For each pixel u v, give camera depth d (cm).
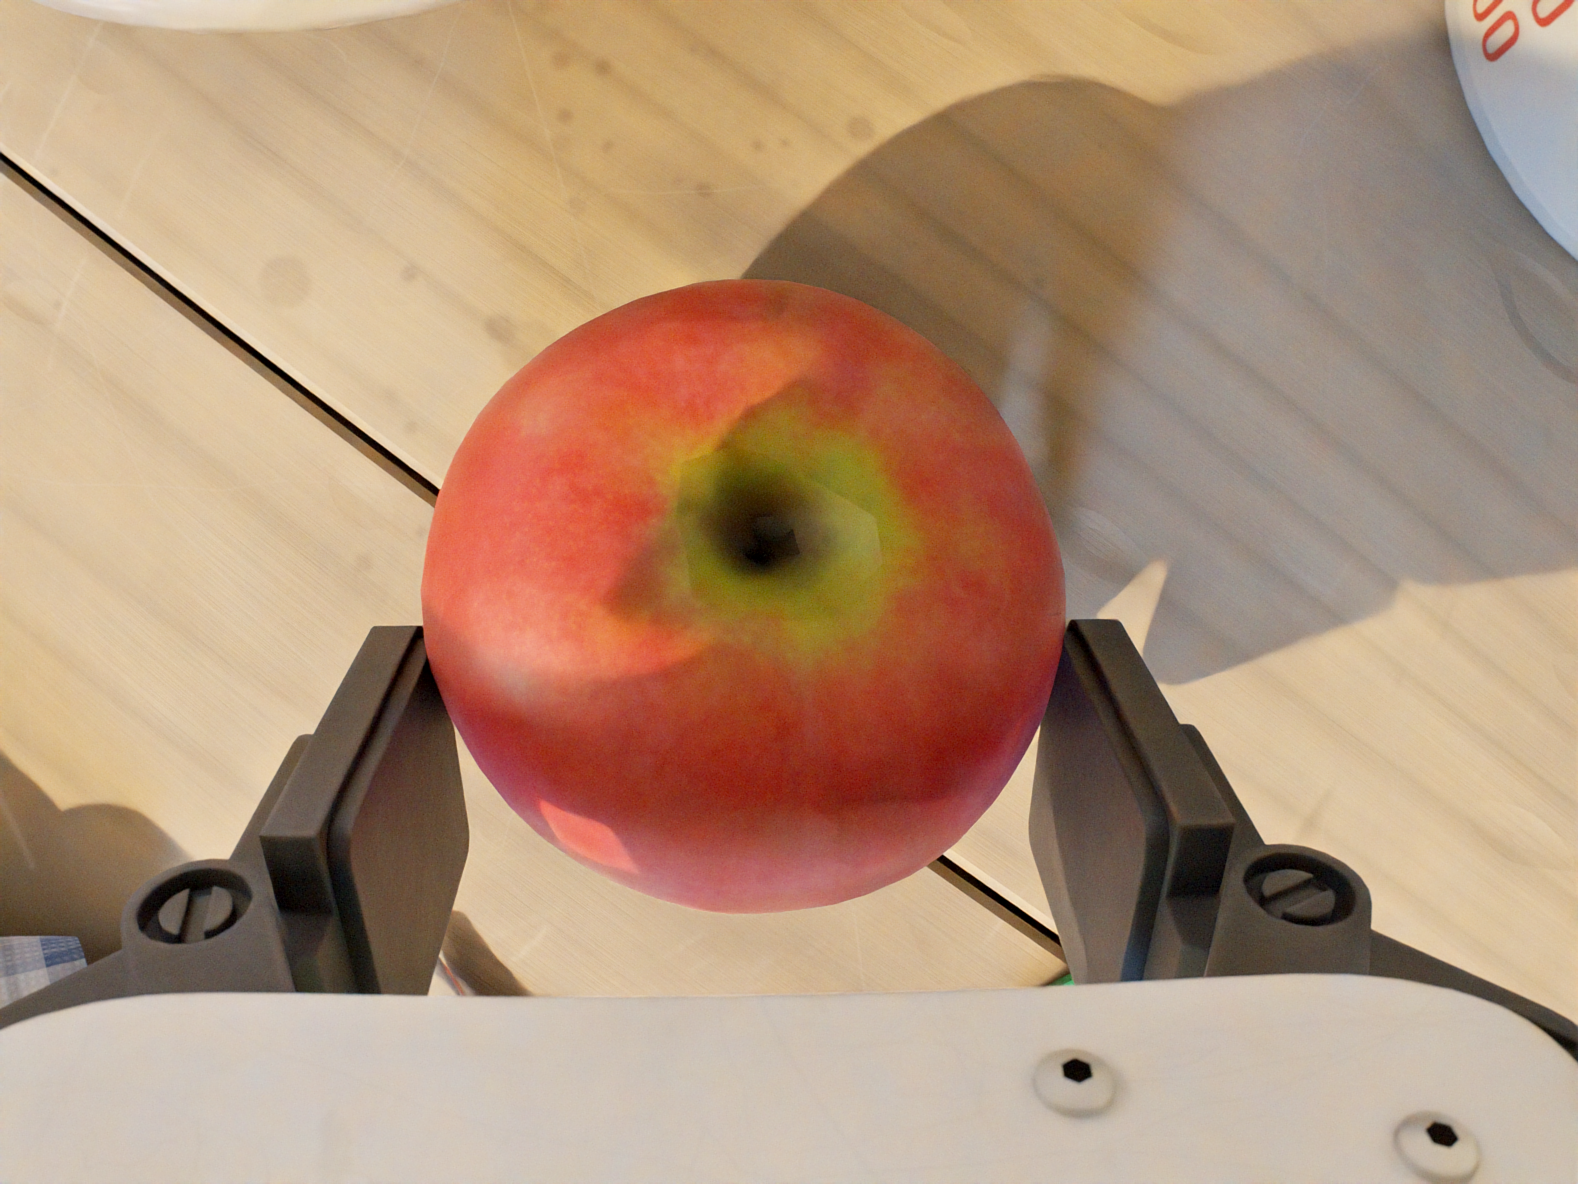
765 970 16.9
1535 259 16.9
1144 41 17.2
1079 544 17.0
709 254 17.3
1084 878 12.1
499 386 17.3
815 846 10.8
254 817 11.0
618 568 10.6
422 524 17.3
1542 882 16.6
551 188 17.4
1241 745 16.8
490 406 12.0
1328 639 16.8
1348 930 9.0
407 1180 5.3
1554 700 16.7
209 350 17.5
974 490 11.4
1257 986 6.6
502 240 17.4
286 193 17.5
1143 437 17.0
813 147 17.3
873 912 16.9
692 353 11.2
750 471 11.4
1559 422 16.8
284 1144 5.5
